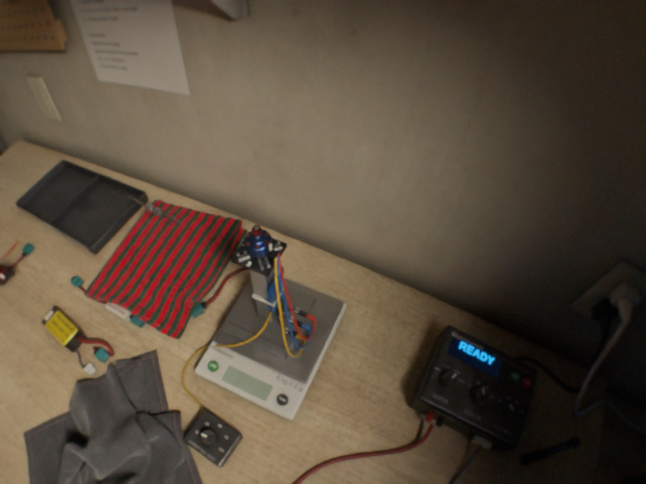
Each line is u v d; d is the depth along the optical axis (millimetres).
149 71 441
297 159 470
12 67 555
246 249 353
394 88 324
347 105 367
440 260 495
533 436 436
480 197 379
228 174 563
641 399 481
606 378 495
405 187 424
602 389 466
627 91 206
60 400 451
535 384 475
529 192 339
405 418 454
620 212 291
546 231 364
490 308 520
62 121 649
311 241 609
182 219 600
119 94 507
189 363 488
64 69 504
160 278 539
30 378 464
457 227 432
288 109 407
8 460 399
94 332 507
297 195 530
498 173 343
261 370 465
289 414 436
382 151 397
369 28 283
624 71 196
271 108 416
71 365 479
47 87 568
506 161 326
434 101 315
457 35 252
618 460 442
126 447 377
